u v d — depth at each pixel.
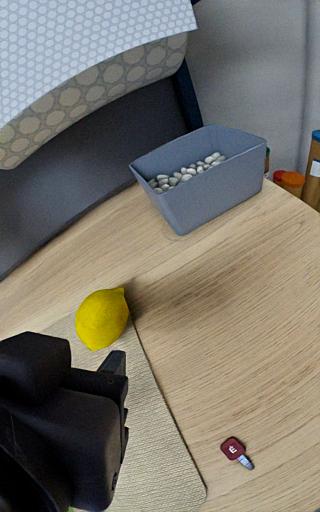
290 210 0.285
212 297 0.260
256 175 0.289
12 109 0.116
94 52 0.109
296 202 0.288
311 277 0.217
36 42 0.084
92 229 0.463
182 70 0.297
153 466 0.156
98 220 0.475
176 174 0.391
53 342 0.080
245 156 0.248
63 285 0.391
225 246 0.297
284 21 0.247
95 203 0.516
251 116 0.473
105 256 0.387
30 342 0.075
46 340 0.081
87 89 0.156
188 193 0.264
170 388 0.212
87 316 0.228
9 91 0.104
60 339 0.086
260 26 0.257
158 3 0.088
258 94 0.418
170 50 0.146
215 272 0.279
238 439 0.151
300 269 0.229
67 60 0.106
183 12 0.098
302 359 0.172
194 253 0.311
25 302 0.417
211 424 0.171
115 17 0.090
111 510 0.128
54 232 0.522
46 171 0.379
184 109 0.384
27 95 0.114
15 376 0.054
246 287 0.249
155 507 0.123
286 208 0.290
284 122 0.521
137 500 0.132
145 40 0.113
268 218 0.293
